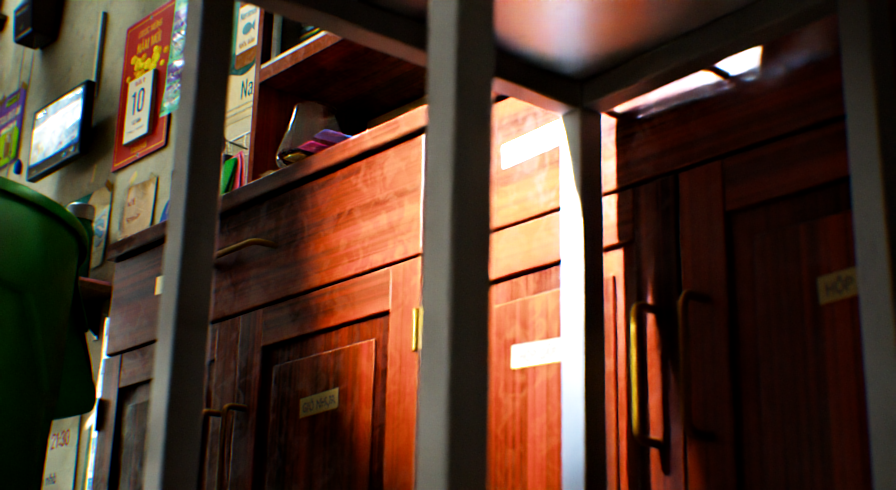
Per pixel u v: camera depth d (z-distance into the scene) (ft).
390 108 8.547
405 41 4.161
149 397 6.802
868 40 3.681
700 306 4.303
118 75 11.764
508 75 4.400
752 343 4.150
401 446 5.232
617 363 4.539
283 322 6.030
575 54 4.411
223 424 5.989
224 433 5.979
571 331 4.363
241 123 10.011
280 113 8.302
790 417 3.969
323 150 6.036
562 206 4.530
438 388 2.527
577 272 4.401
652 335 4.423
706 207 4.378
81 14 12.662
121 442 6.908
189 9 3.795
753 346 4.145
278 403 5.924
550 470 4.631
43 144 11.991
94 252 11.298
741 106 4.366
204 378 3.460
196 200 3.570
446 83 2.722
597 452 4.236
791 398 3.982
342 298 5.742
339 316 5.728
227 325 6.368
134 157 11.129
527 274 4.963
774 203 4.210
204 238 3.558
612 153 4.749
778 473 3.956
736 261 4.267
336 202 5.935
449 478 2.453
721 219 4.321
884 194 3.538
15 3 13.990
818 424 3.894
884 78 3.669
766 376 4.064
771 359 4.065
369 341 5.544
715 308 4.257
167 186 10.638
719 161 4.382
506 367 4.908
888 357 3.419
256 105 8.206
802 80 4.209
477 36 2.763
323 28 4.068
